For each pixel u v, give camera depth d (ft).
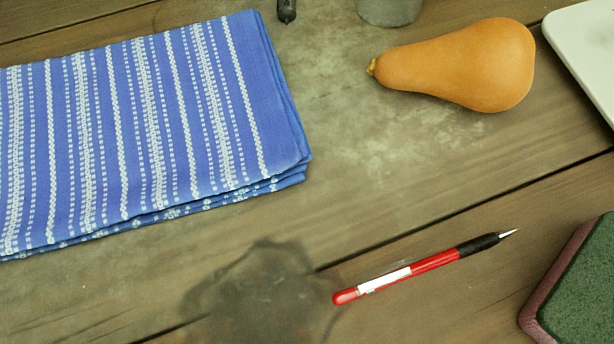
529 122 1.057
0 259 0.876
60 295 0.887
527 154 1.019
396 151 1.025
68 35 1.186
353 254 0.931
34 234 0.884
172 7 1.228
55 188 0.950
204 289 0.887
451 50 0.946
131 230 0.942
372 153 1.023
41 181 0.961
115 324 0.862
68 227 0.891
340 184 0.990
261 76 1.040
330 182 0.992
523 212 0.955
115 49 1.106
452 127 1.052
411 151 1.025
